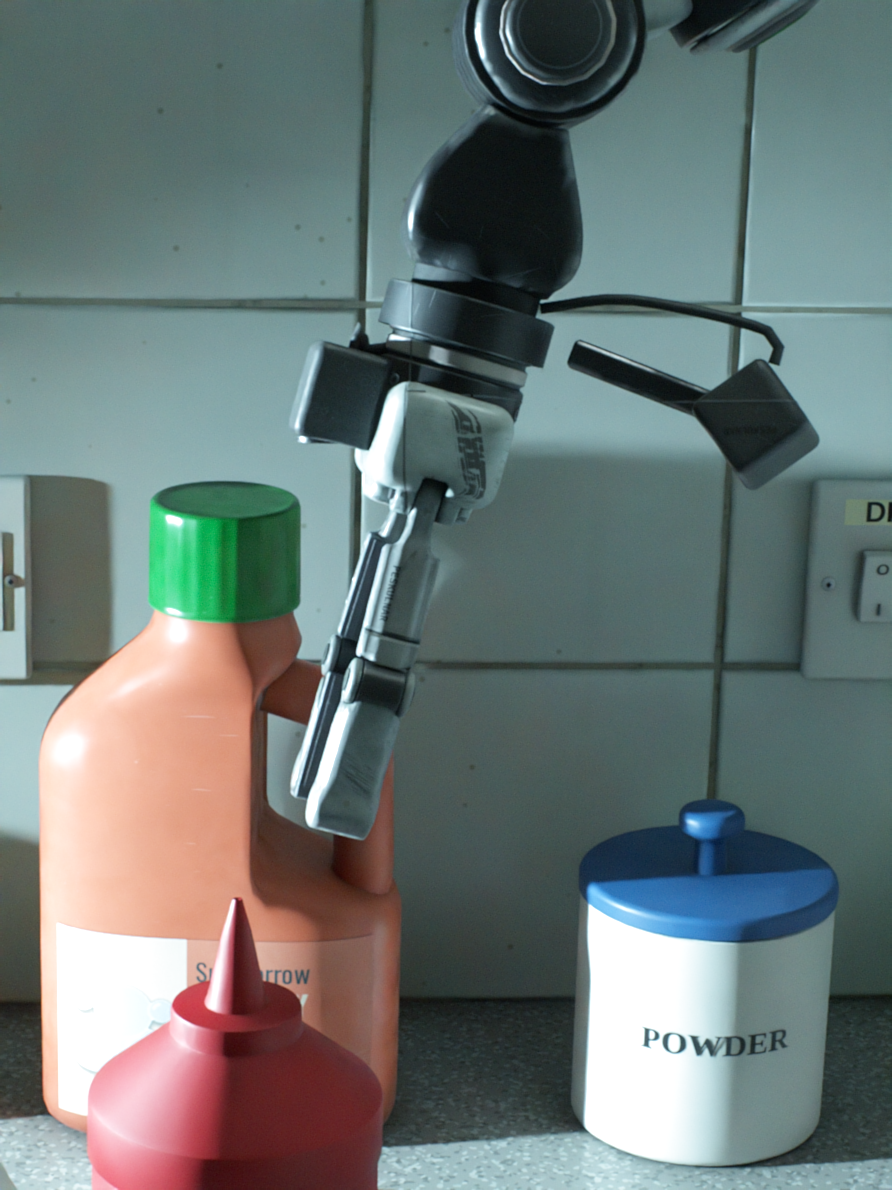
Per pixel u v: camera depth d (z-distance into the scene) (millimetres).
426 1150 1195
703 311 811
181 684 1143
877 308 1254
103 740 1147
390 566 799
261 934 1162
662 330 1247
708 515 1272
